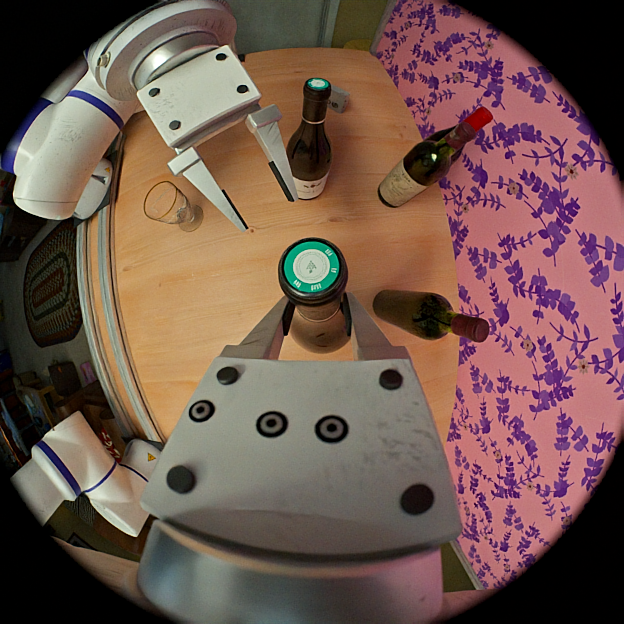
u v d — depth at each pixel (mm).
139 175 403
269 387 51
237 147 415
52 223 1000
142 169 401
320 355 488
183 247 441
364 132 423
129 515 216
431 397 522
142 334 460
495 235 315
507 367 321
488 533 201
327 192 442
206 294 458
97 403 853
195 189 424
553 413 171
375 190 446
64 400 741
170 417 493
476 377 432
